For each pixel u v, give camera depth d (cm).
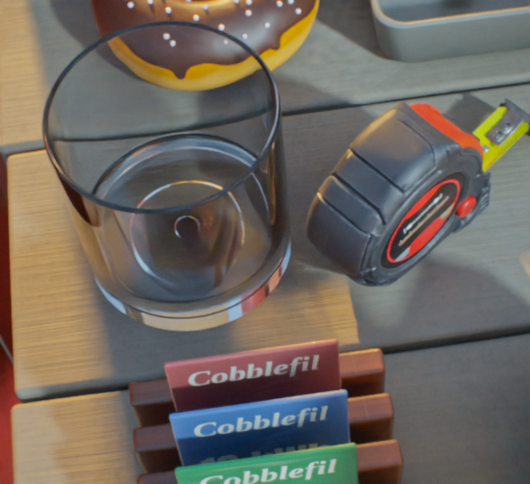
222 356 38.6
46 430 48.3
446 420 47.3
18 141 55.2
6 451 107.7
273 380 39.8
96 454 47.7
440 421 47.3
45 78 56.8
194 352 49.4
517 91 54.4
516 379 47.9
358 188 45.1
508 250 50.6
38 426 48.5
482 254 50.6
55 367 49.6
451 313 49.4
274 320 49.9
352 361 43.8
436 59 55.2
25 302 51.1
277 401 37.7
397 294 50.0
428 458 46.6
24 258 52.1
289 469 37.4
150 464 43.9
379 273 47.7
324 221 46.1
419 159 44.5
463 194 49.0
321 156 53.5
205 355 49.3
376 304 49.9
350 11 57.4
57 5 58.9
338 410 38.3
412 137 44.9
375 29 56.8
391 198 44.7
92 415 48.5
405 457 46.7
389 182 44.7
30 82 56.8
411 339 49.1
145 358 49.5
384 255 47.2
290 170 53.3
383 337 49.1
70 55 57.4
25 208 53.4
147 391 43.9
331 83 55.4
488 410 47.4
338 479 38.2
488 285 49.9
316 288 50.4
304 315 49.9
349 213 45.3
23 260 52.1
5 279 102.7
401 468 42.4
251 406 37.7
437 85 55.0
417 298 49.9
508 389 47.7
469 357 48.5
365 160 45.1
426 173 44.7
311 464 37.3
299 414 38.3
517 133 51.6
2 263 100.4
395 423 47.4
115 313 50.6
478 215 51.4
